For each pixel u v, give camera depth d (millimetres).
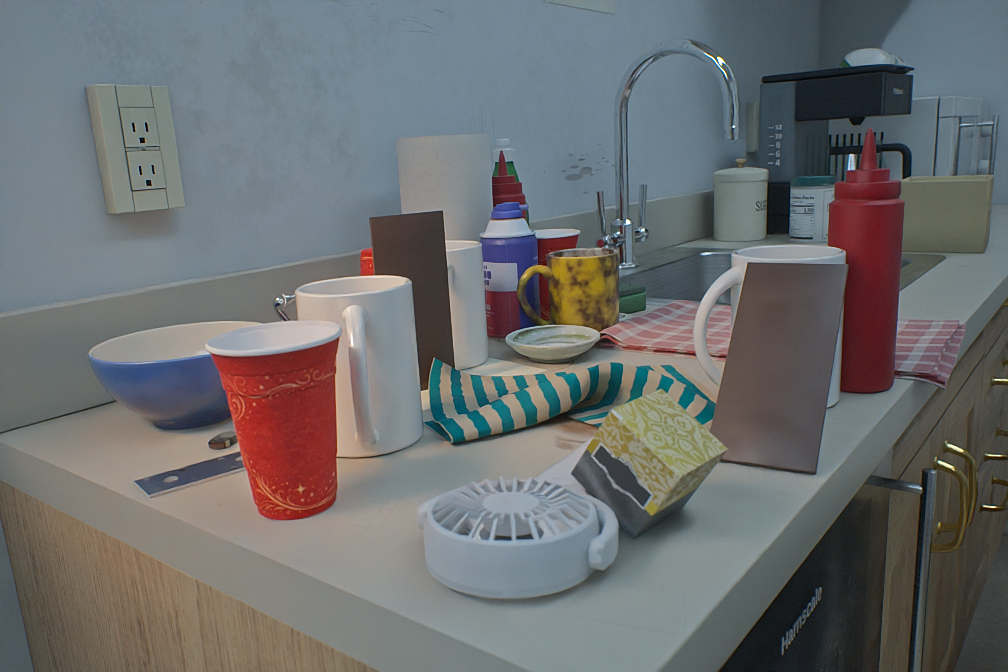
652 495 419
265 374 450
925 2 2099
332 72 938
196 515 498
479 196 929
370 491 519
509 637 355
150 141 754
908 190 1362
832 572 642
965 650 1757
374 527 468
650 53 1256
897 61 1964
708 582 389
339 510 494
